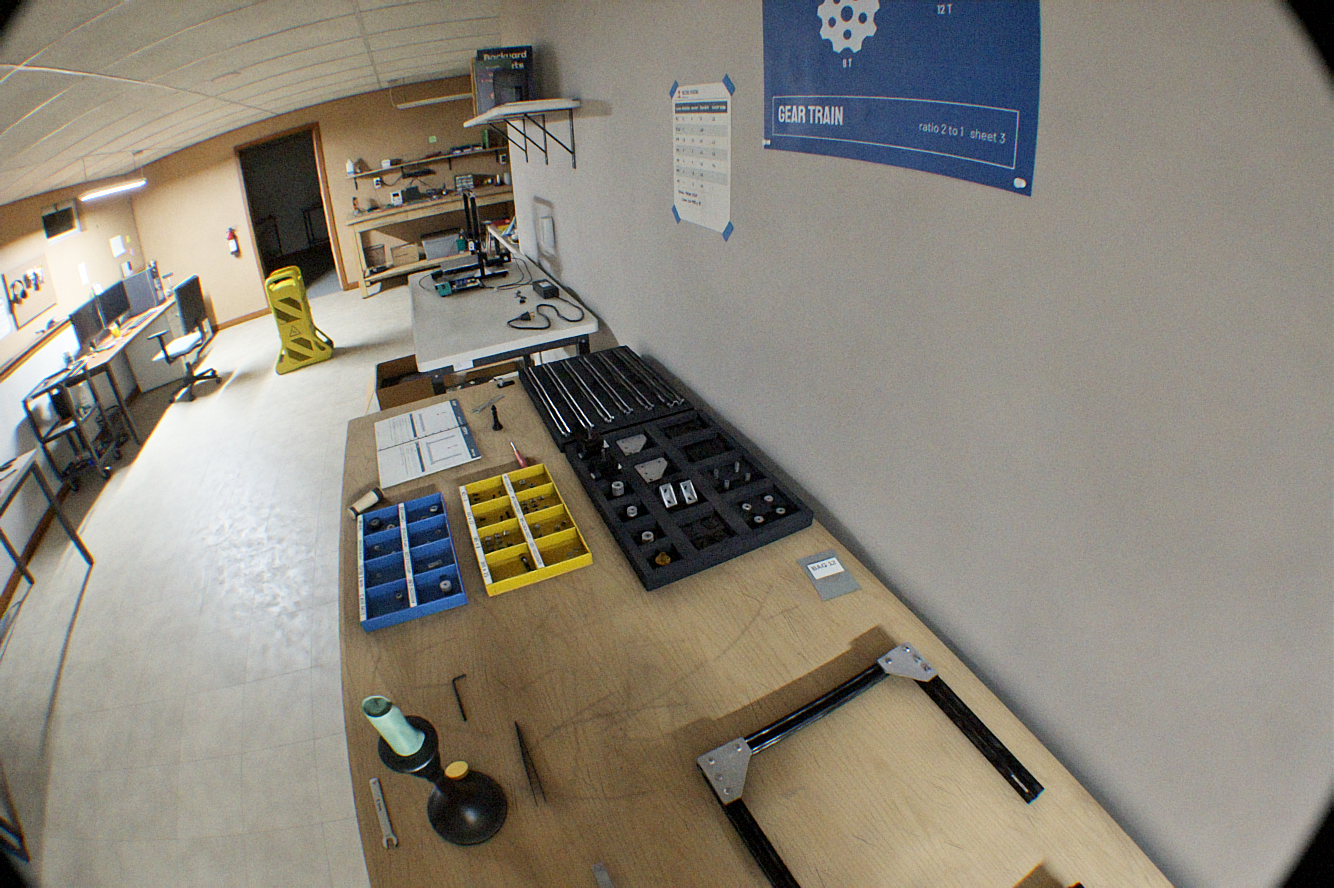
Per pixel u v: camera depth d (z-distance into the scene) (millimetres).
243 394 3421
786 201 749
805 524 854
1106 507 405
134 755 1051
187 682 1377
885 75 498
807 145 664
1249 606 249
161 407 3372
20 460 1354
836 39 536
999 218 444
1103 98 286
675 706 603
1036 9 297
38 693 1062
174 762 1091
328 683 1491
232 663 1493
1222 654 274
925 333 588
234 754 1190
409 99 4830
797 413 884
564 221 1814
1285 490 215
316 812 1096
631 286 1404
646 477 958
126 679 1305
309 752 1261
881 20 464
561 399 1221
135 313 3458
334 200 5028
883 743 533
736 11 676
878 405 700
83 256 2820
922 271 564
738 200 859
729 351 1035
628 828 471
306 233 8443
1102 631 419
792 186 725
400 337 4097
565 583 778
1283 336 200
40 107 812
